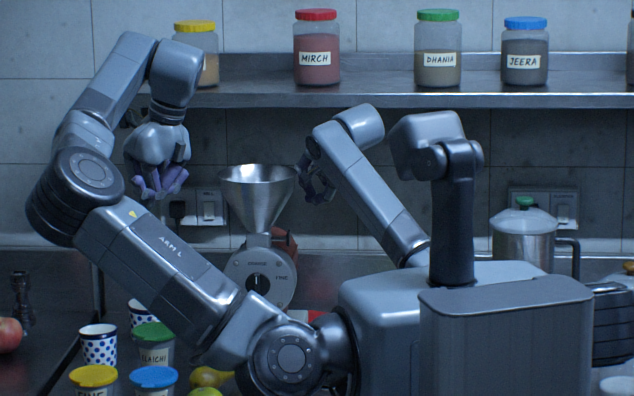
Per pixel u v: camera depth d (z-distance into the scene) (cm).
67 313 313.2
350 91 270.1
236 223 308.3
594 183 297.7
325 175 254.0
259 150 303.3
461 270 173.2
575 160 296.8
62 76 303.4
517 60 270.8
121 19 298.8
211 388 251.5
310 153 240.7
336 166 234.8
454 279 173.3
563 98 264.6
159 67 207.7
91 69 302.4
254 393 171.2
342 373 170.9
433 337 156.3
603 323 181.9
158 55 207.6
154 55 207.7
